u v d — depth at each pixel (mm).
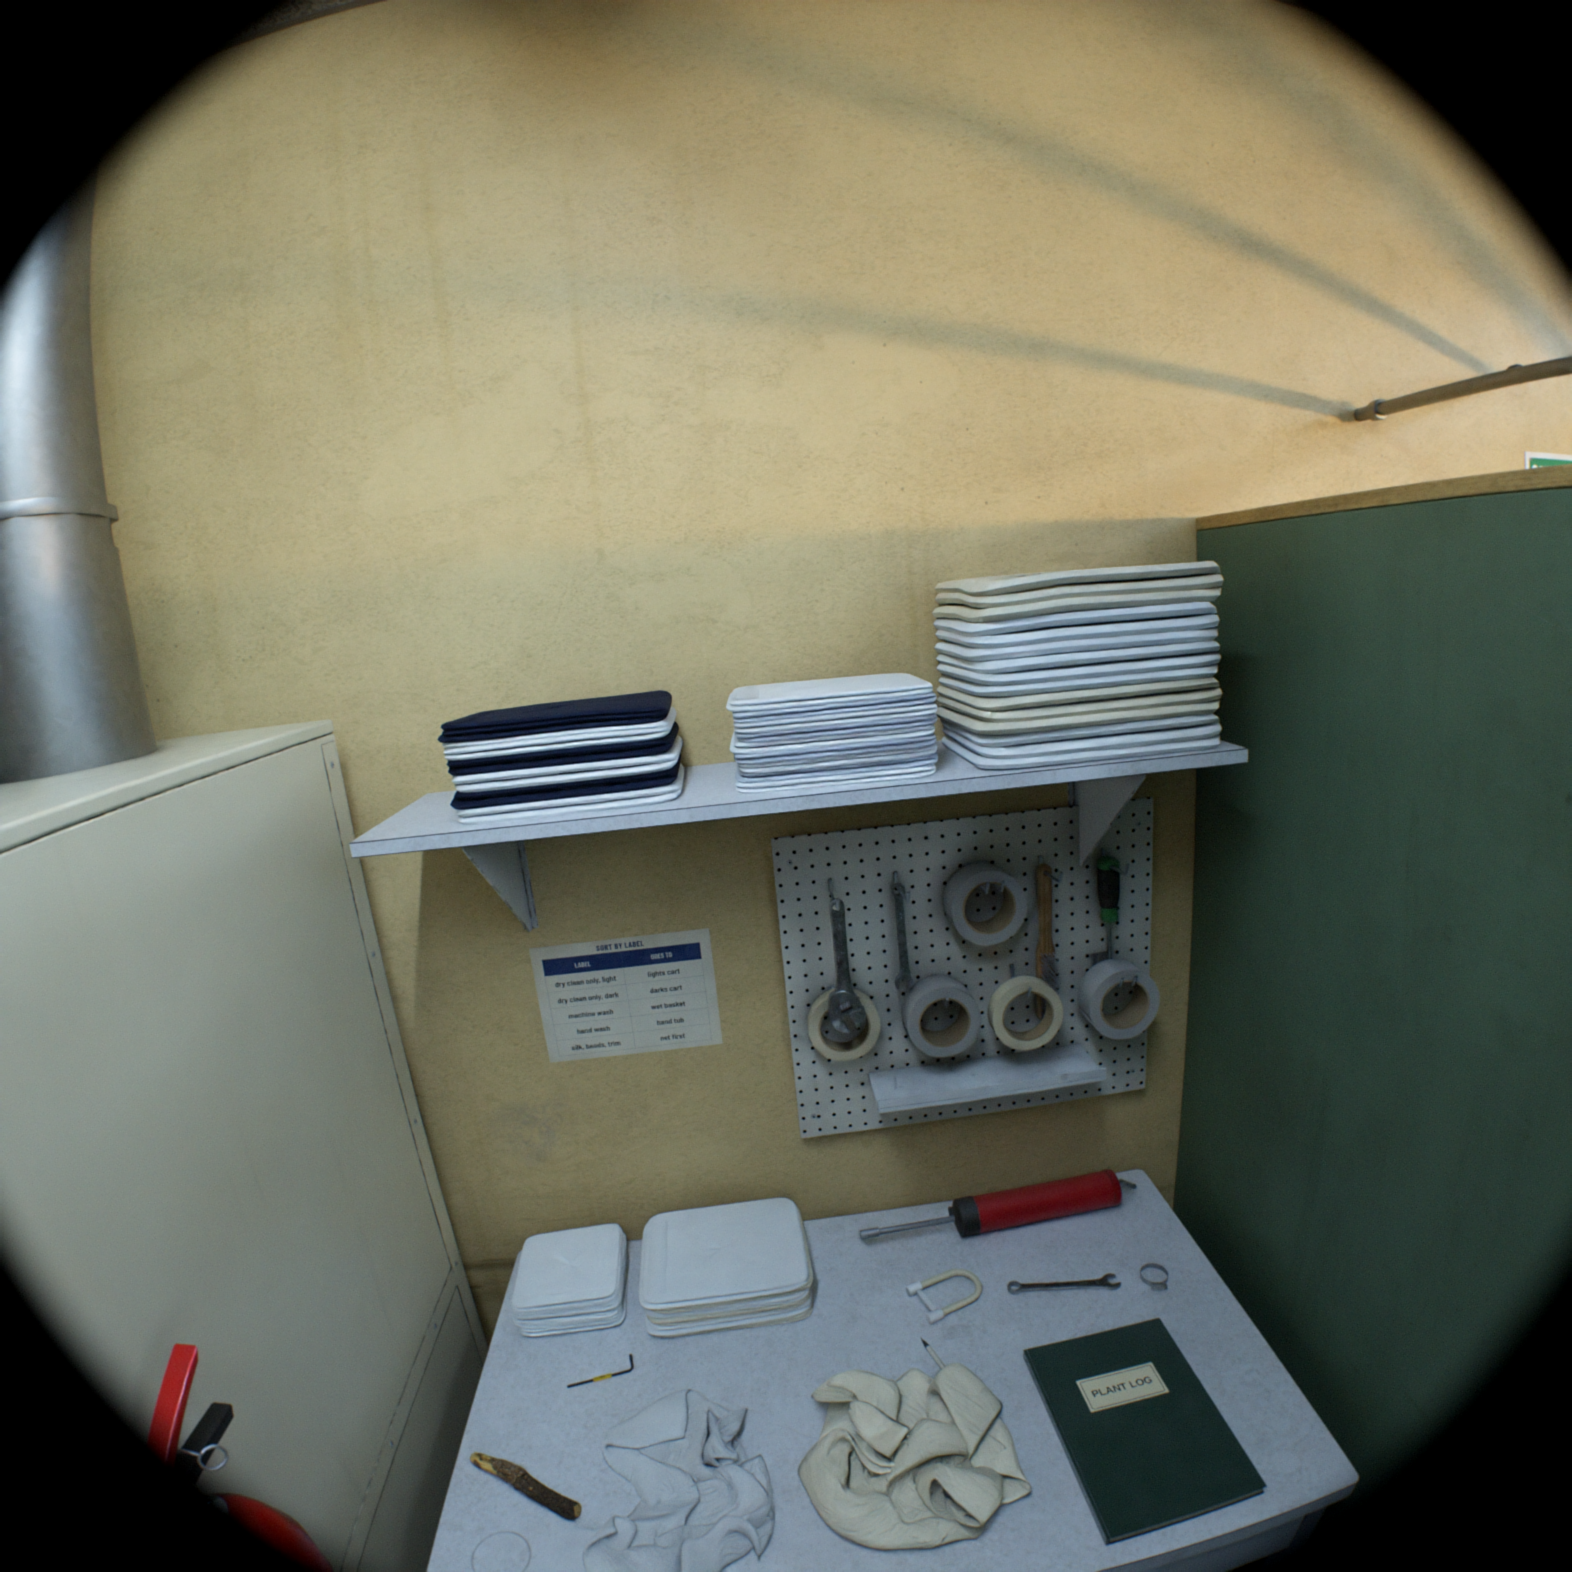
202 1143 707
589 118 995
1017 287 1083
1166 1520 775
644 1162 1325
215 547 1073
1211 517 1126
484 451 1078
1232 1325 1044
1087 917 1267
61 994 564
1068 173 1053
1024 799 1241
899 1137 1351
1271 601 1016
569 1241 1271
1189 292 1099
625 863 1215
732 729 1184
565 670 1149
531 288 1038
